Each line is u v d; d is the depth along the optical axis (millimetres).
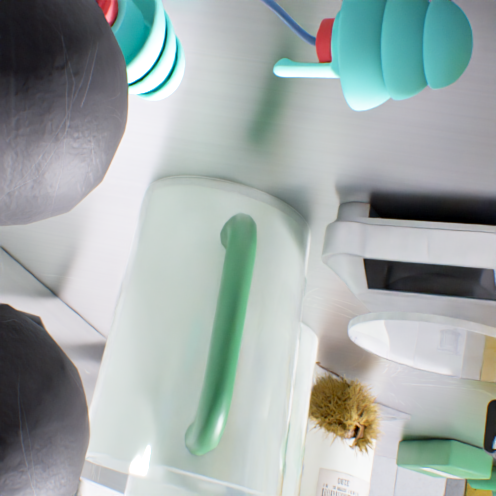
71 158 107
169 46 306
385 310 459
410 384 767
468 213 425
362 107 278
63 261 657
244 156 422
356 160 400
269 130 392
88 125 107
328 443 981
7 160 104
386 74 268
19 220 112
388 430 987
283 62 286
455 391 753
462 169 385
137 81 320
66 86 105
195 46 342
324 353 735
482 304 418
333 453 979
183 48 345
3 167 104
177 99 385
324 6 300
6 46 102
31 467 108
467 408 802
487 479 1027
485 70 314
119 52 114
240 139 407
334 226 440
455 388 744
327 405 776
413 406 845
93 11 111
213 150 424
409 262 423
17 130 103
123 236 573
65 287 726
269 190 453
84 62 106
